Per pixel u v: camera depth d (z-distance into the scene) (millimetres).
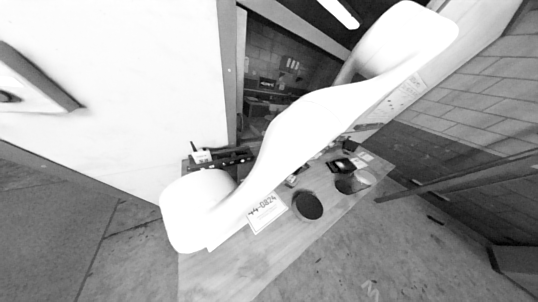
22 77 182
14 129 243
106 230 788
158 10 210
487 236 1429
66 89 233
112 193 488
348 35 1897
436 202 1713
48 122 256
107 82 250
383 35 144
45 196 864
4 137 245
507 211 1291
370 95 128
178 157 502
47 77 213
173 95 320
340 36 2009
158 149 429
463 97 1354
